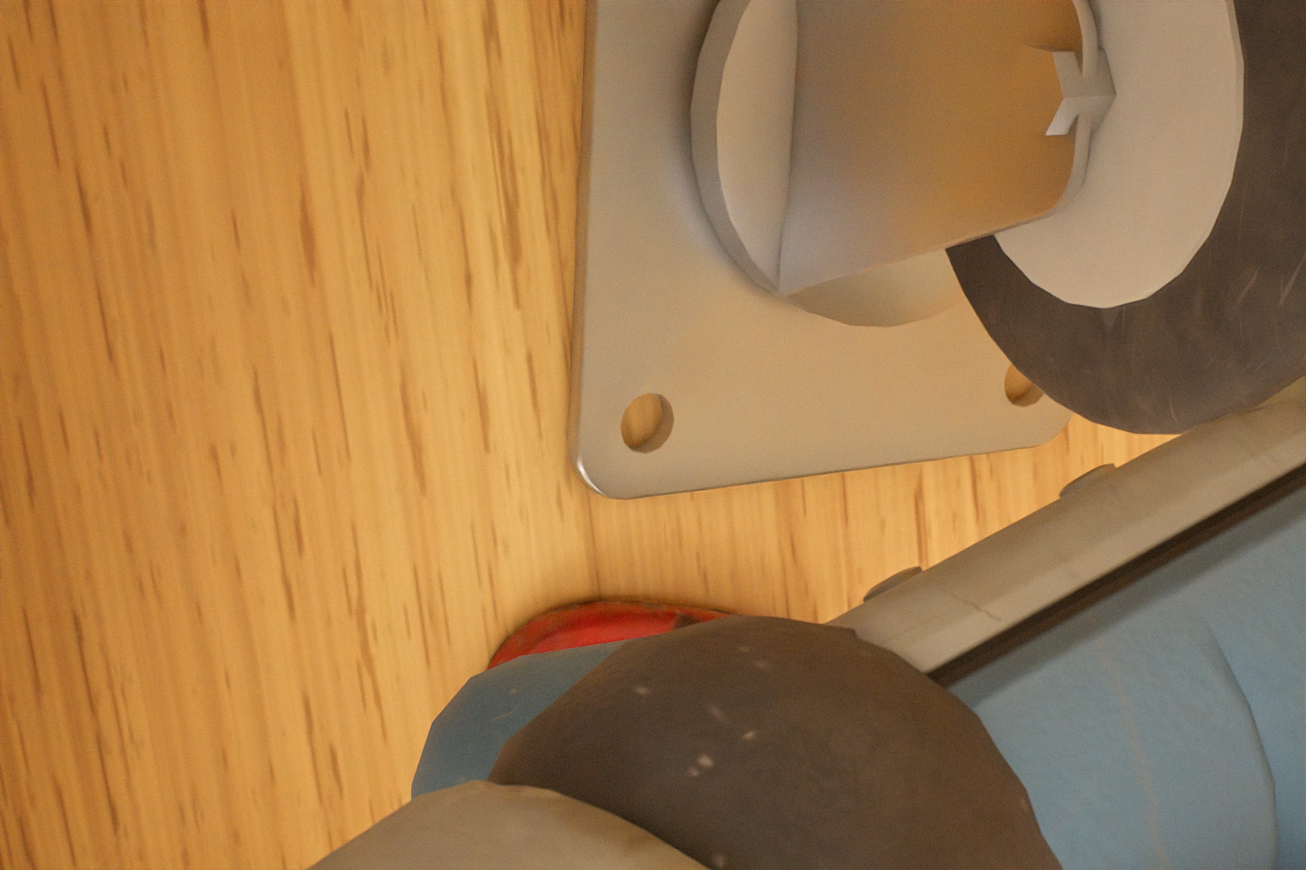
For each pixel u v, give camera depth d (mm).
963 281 336
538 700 126
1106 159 308
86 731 342
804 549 389
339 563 353
